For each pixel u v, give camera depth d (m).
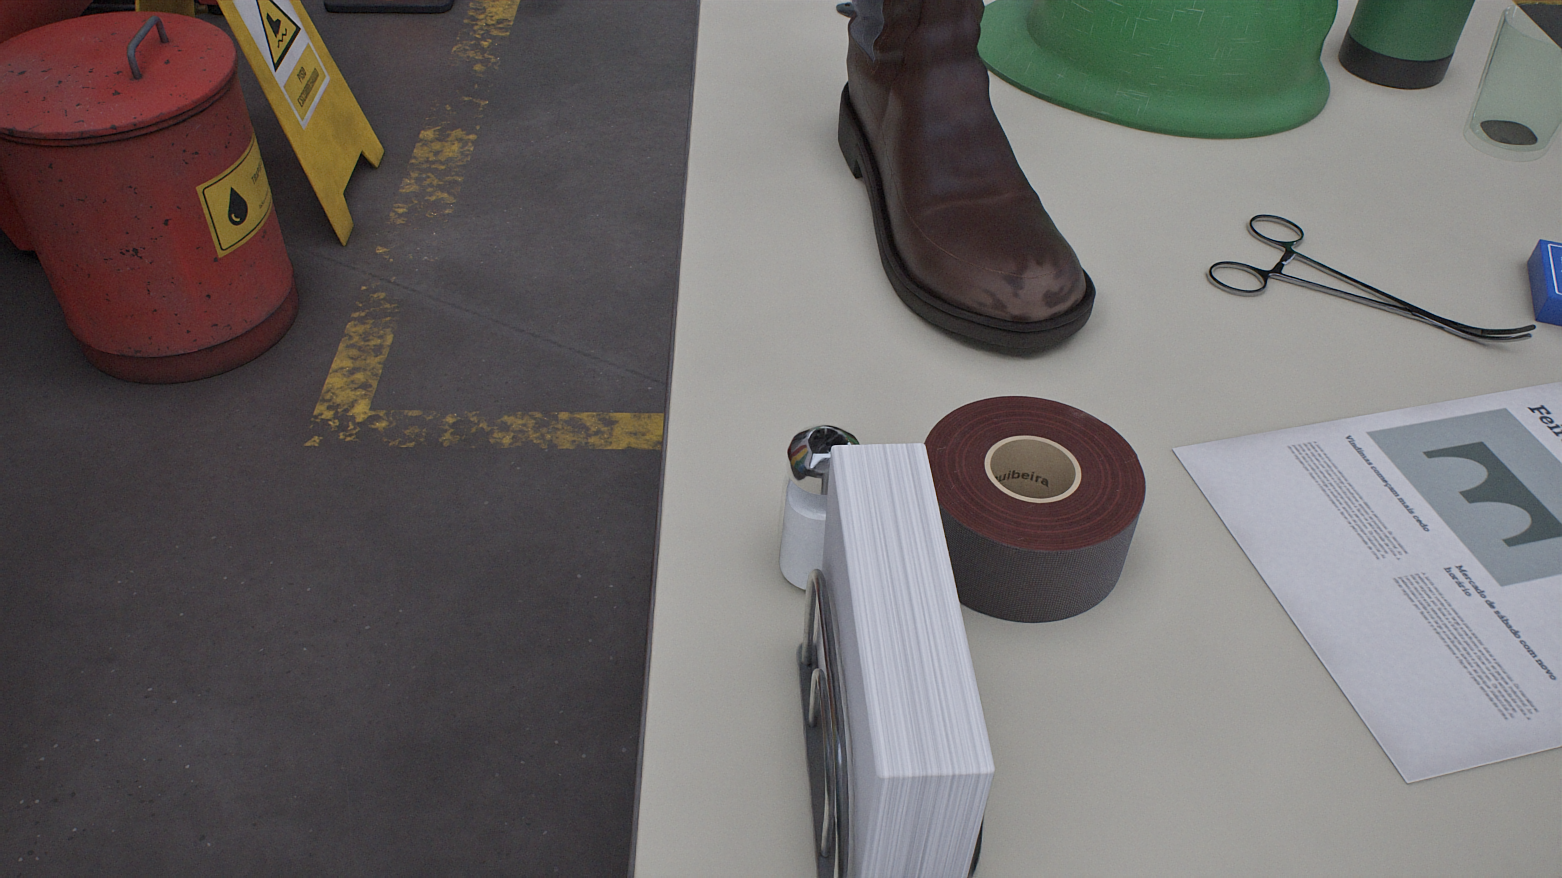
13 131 1.530
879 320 0.756
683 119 2.404
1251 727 0.552
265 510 1.640
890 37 0.781
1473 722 0.555
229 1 1.848
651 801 0.518
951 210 0.748
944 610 0.431
